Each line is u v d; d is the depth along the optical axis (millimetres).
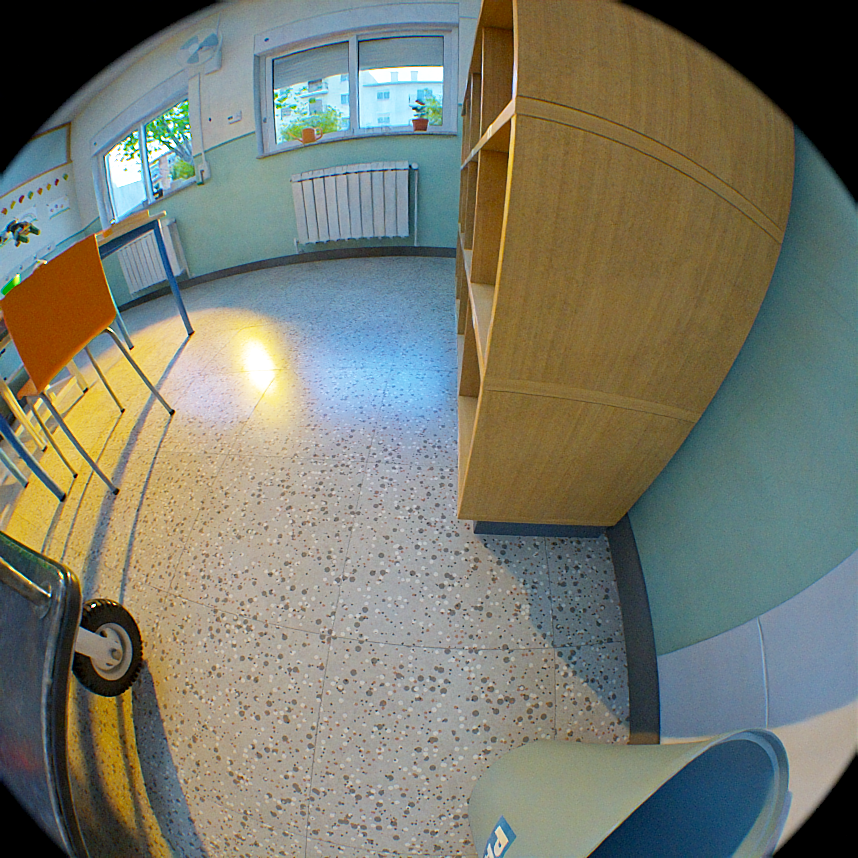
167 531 614
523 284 244
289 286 1612
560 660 472
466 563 595
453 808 316
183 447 785
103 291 465
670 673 337
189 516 643
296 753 368
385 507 671
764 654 172
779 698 117
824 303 85
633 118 89
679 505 405
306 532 631
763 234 110
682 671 312
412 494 692
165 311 1688
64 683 167
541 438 396
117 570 534
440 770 362
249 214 1624
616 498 486
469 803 313
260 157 1234
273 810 288
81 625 281
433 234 1820
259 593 545
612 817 88
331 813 301
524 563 592
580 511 524
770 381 206
